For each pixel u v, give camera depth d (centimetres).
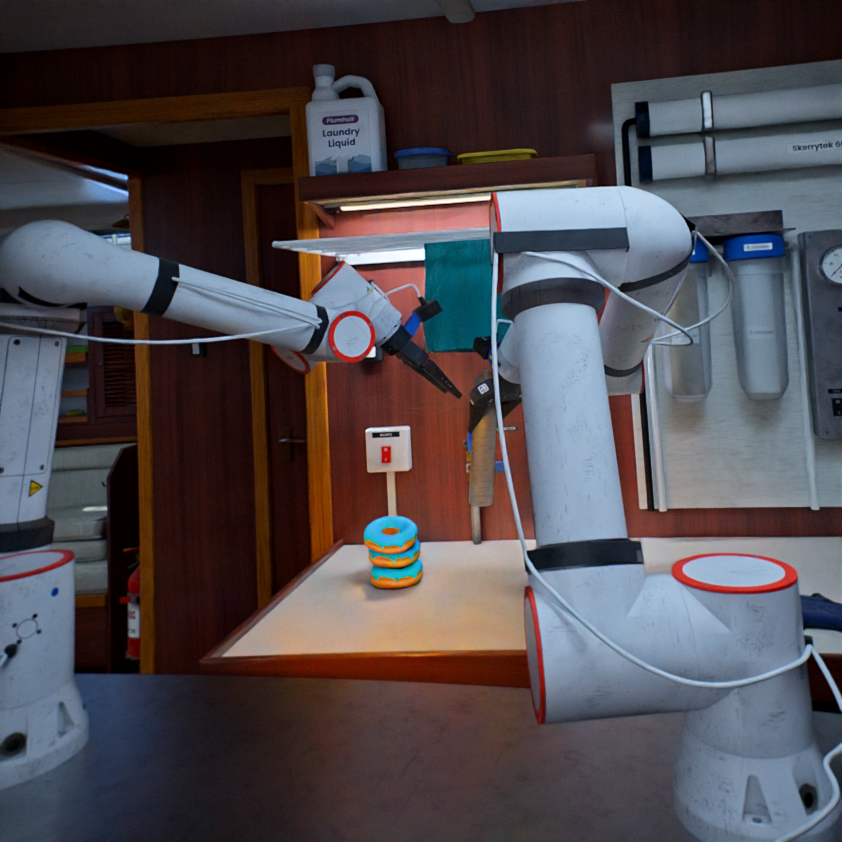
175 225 291.4
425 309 149.5
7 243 111.0
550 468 85.4
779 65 176.4
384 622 137.7
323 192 172.7
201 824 87.4
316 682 116.5
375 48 188.0
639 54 180.3
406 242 158.6
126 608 363.0
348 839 82.8
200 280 118.2
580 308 91.4
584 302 91.7
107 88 196.0
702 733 81.1
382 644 128.8
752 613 78.9
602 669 77.4
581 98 181.6
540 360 89.3
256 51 191.6
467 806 86.3
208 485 286.7
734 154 168.2
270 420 284.4
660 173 171.1
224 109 191.0
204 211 290.2
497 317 163.1
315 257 187.1
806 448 169.6
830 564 154.7
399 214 186.1
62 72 197.5
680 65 179.1
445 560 168.6
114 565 355.9
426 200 176.0
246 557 284.1
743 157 168.1
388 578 152.4
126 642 362.4
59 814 92.1
